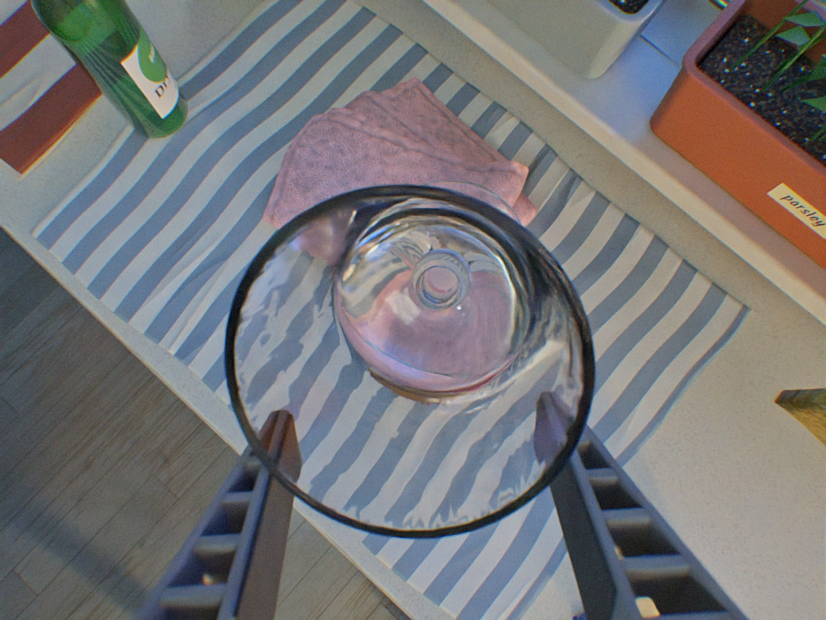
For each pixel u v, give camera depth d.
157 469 1.392
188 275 0.558
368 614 1.345
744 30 0.413
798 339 0.562
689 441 0.542
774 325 0.564
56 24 0.460
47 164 0.576
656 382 0.550
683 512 0.530
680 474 0.536
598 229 0.577
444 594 0.511
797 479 0.538
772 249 0.449
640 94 0.471
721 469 0.538
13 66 0.589
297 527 1.376
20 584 1.338
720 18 0.388
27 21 0.599
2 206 0.567
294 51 0.604
